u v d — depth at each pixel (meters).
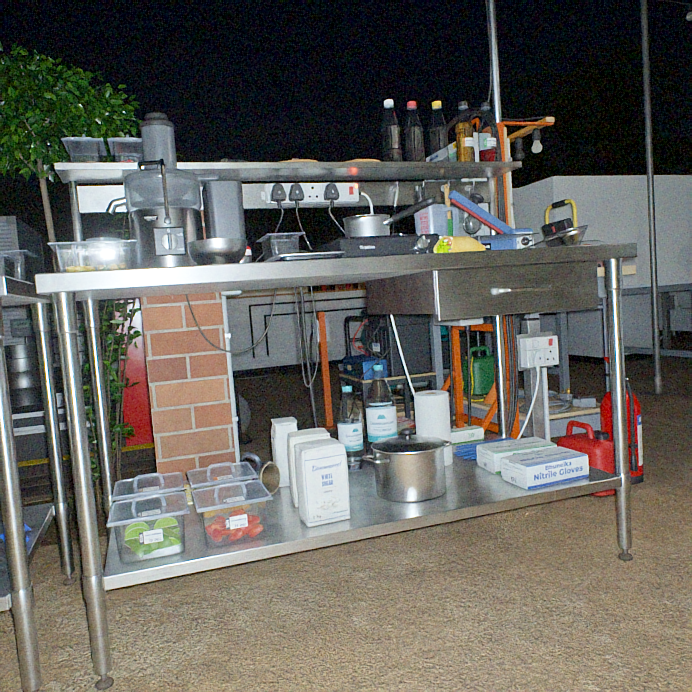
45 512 1.780
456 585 1.674
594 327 5.960
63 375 1.273
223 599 1.693
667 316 5.915
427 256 1.479
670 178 4.381
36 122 2.246
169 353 2.008
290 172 1.945
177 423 2.026
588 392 4.463
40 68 2.198
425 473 1.627
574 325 6.238
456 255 1.503
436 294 1.505
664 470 2.535
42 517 1.736
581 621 1.450
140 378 3.528
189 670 1.369
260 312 6.934
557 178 4.084
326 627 1.508
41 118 2.238
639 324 6.022
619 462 1.728
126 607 1.688
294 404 4.902
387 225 1.744
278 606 1.631
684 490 2.281
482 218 1.996
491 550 1.882
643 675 1.236
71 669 1.408
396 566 1.819
